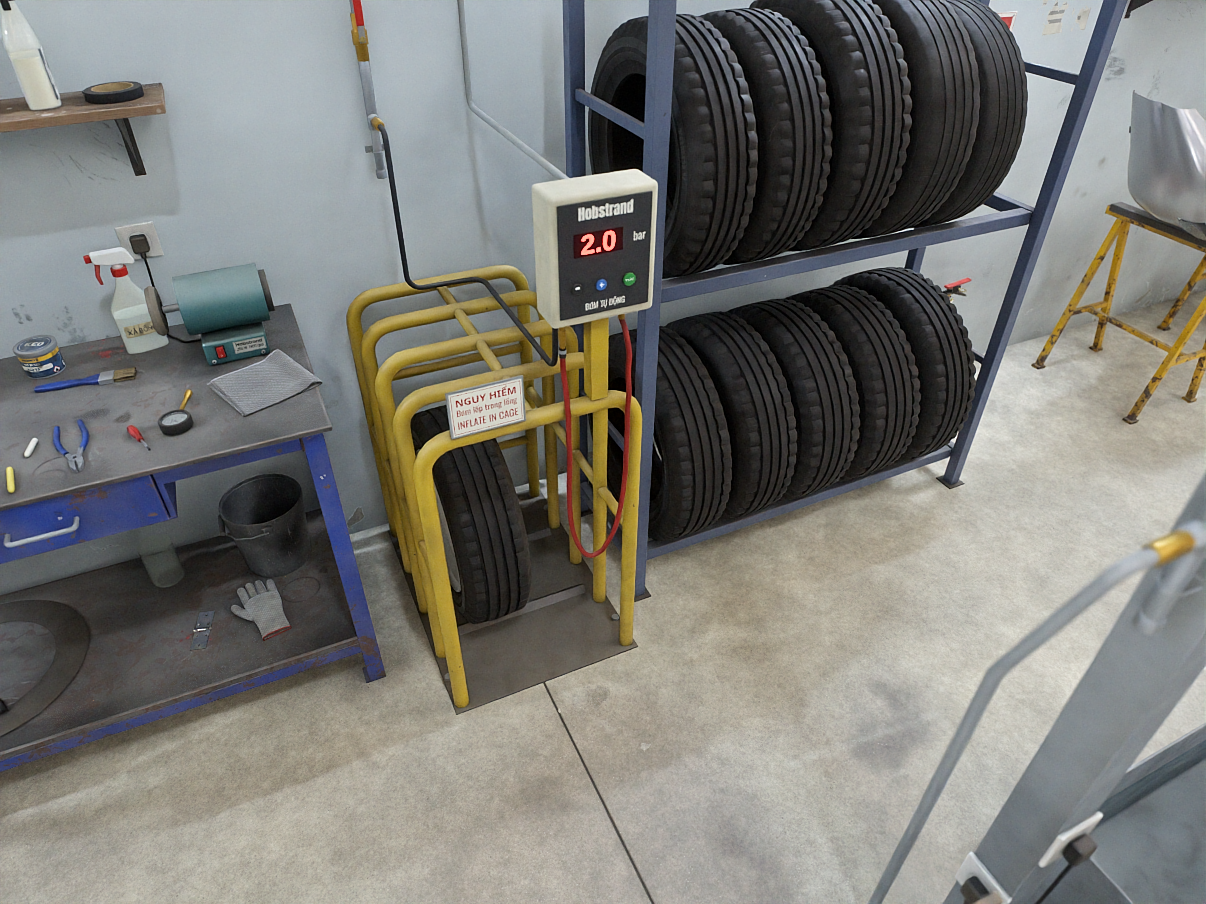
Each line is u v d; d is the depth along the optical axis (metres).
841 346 2.289
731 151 1.630
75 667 1.985
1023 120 1.929
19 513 1.492
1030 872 1.168
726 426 2.138
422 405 1.744
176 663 2.008
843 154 1.762
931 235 2.148
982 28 1.875
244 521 2.280
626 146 2.121
